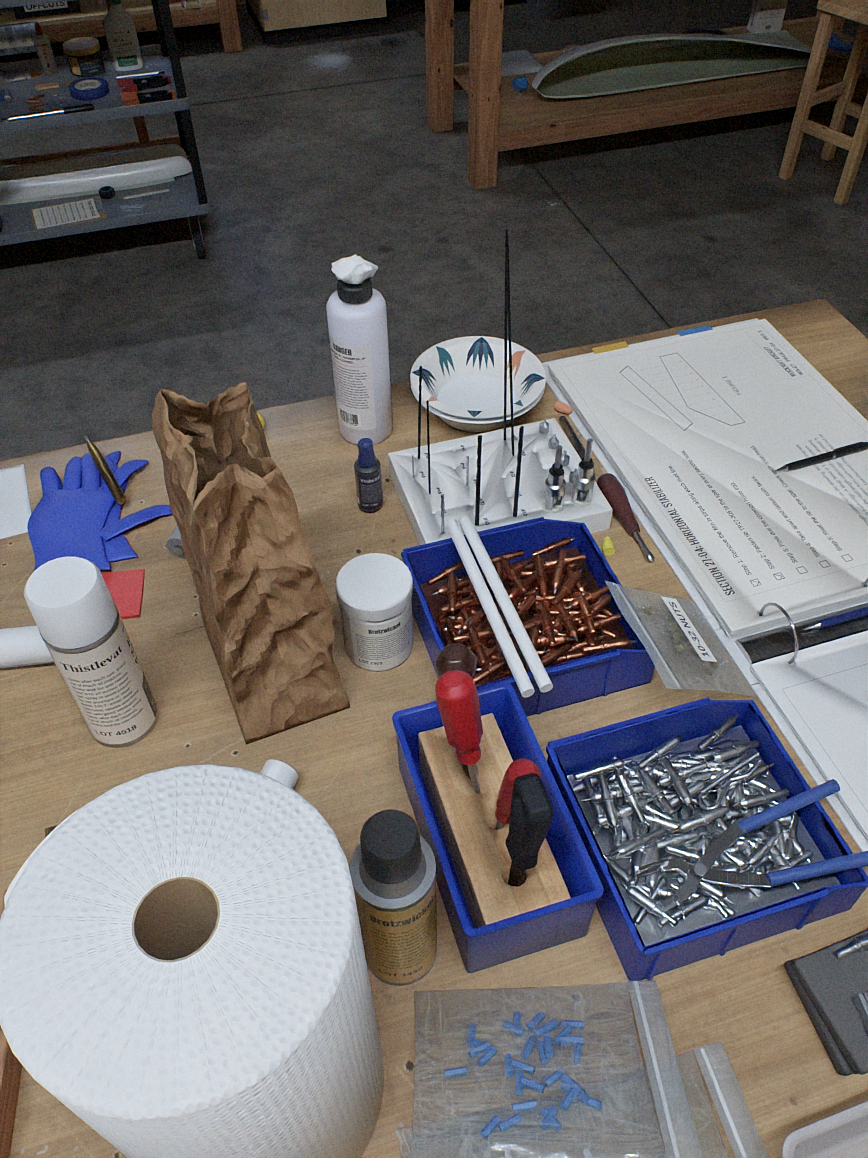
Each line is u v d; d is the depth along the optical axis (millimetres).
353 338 1067
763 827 808
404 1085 704
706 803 814
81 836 509
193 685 948
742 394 1220
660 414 1195
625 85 3611
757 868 776
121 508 1119
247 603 807
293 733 909
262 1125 476
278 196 3549
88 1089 427
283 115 4032
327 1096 522
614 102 3549
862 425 1176
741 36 3816
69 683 831
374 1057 622
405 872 626
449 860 817
